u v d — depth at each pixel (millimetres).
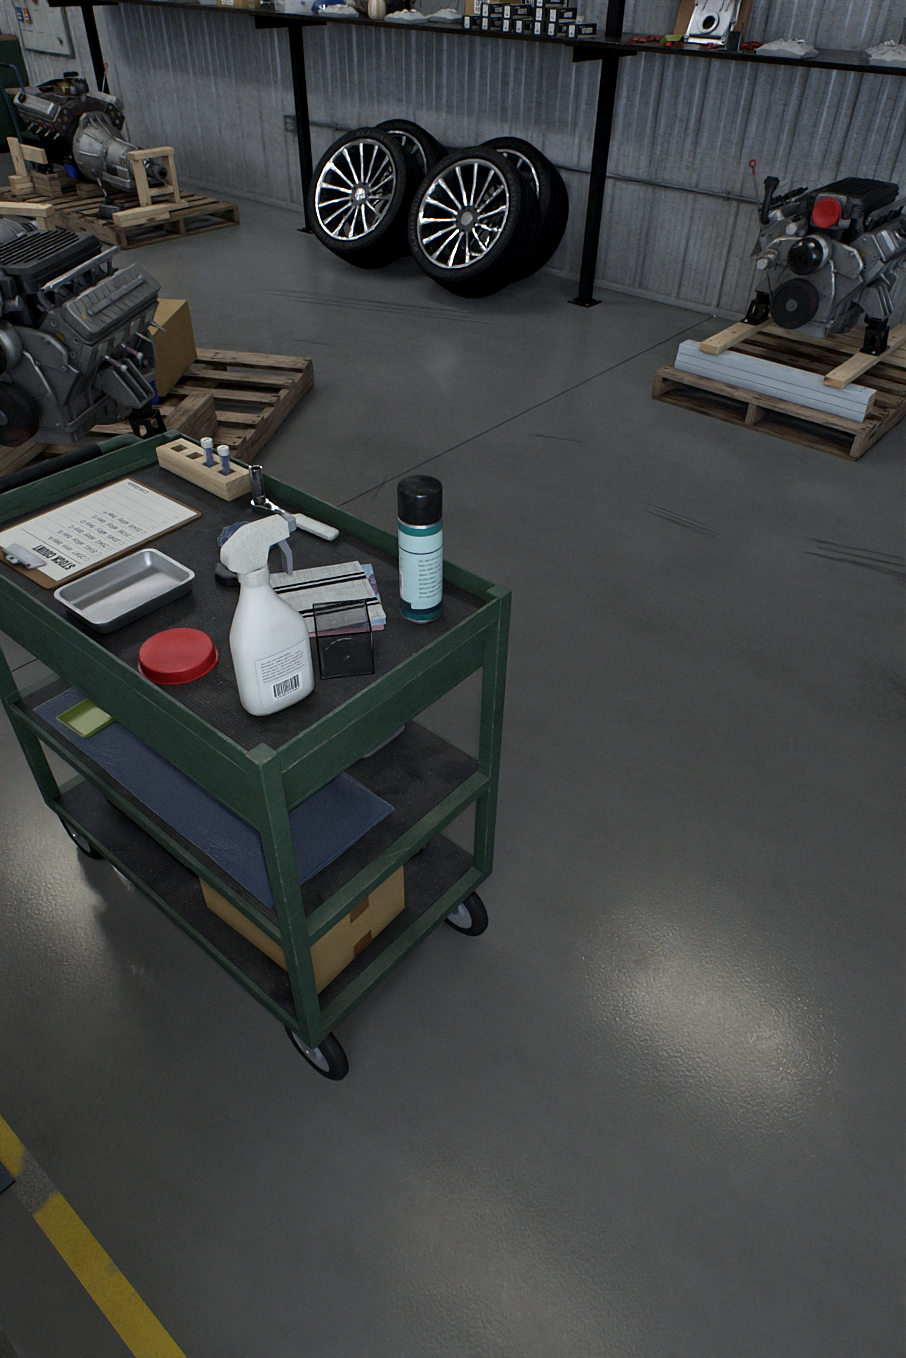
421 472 3552
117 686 1245
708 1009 1785
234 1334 1356
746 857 2084
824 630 2783
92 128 6169
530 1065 1689
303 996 1393
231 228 6424
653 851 2093
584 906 1970
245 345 4608
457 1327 1369
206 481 1620
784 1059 1708
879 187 3693
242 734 1139
